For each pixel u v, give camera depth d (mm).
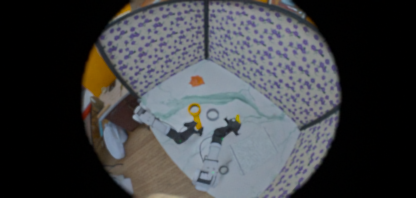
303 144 474
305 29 233
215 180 229
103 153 844
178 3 442
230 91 946
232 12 530
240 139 681
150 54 671
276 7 255
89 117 655
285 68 559
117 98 778
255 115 799
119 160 925
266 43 554
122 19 233
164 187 843
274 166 514
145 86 856
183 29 711
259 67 760
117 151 863
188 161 576
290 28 320
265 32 491
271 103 872
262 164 544
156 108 819
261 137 677
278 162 529
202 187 234
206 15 686
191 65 1167
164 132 410
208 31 881
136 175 855
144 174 916
